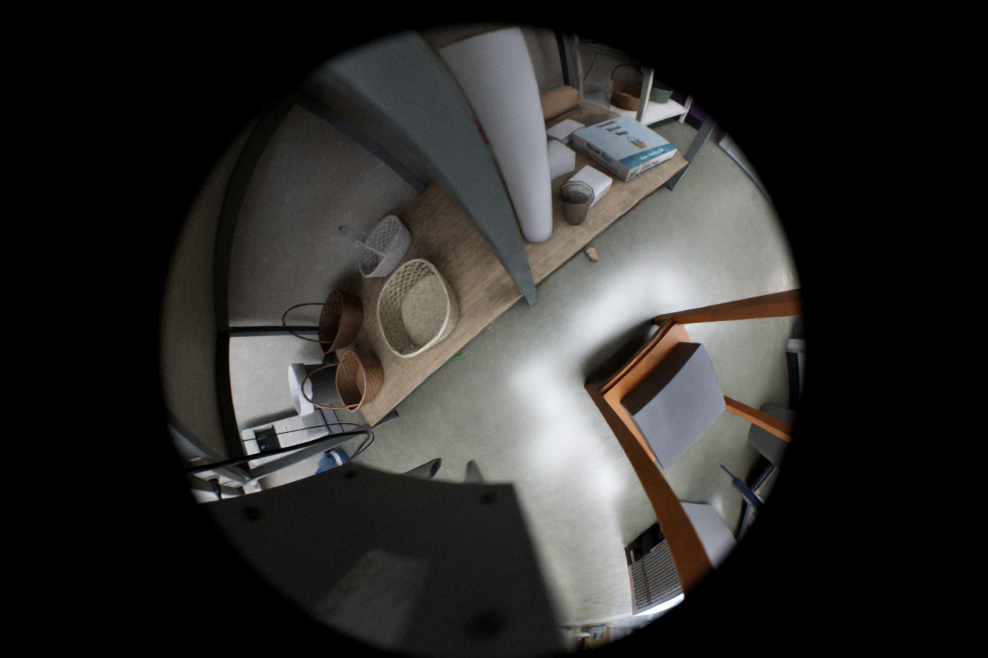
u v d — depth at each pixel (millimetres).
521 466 676
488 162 85
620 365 525
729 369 298
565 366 602
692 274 371
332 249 586
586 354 572
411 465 930
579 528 562
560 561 584
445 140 58
